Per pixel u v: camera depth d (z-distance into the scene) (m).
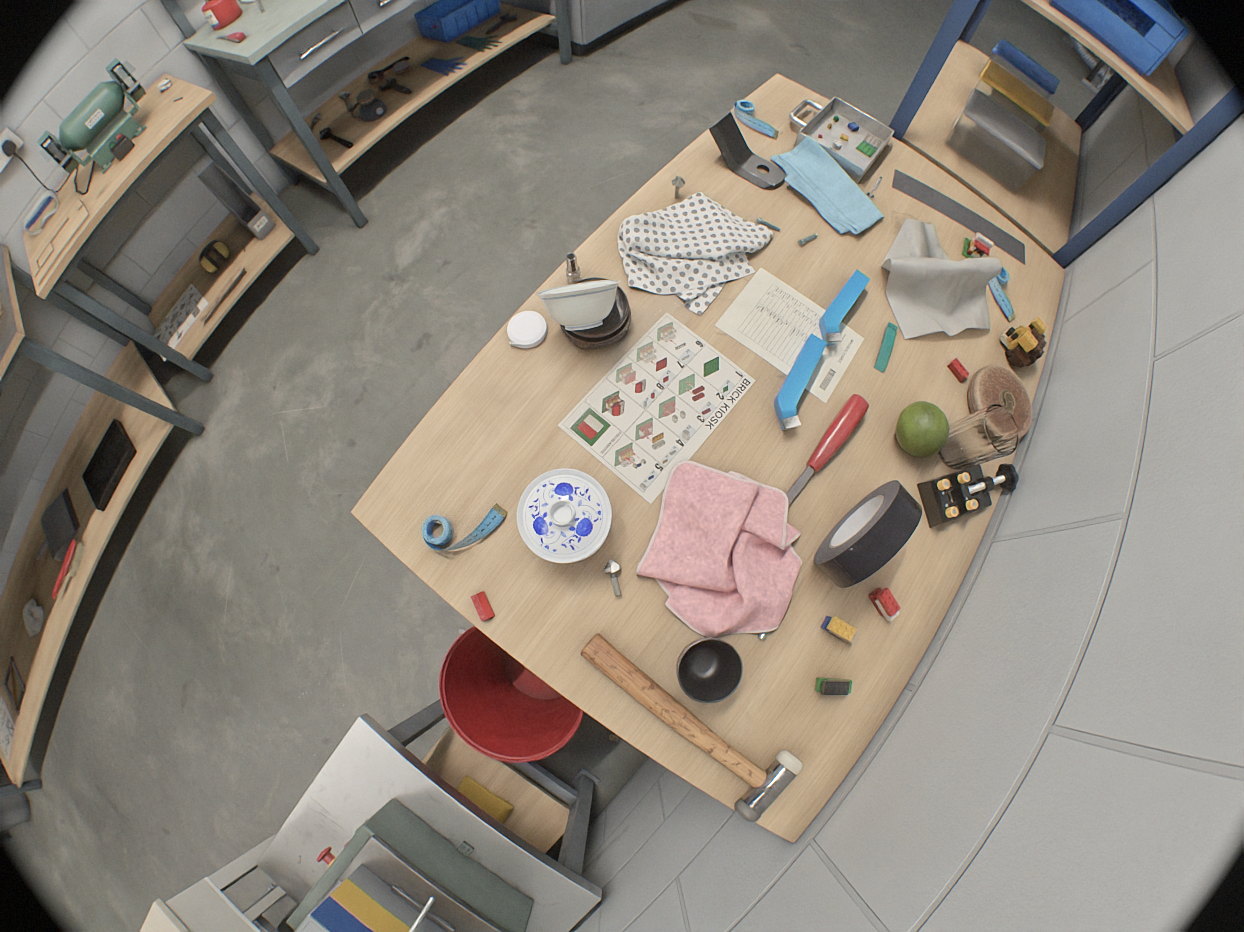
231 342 1.598
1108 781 0.202
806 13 2.143
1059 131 0.798
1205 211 0.309
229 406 1.537
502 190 1.736
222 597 1.380
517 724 1.100
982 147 0.749
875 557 0.448
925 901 0.269
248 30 0.866
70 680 1.258
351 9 0.977
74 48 0.582
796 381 0.587
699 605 0.539
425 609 1.393
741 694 0.531
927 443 0.536
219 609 1.370
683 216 0.653
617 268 0.650
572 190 1.734
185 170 1.288
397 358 1.572
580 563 0.564
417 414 1.527
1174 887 0.105
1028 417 0.580
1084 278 0.603
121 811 1.142
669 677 0.535
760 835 0.563
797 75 1.955
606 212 1.708
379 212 1.723
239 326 1.614
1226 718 0.139
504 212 1.709
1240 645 0.153
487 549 0.566
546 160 1.774
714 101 1.877
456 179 1.755
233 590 1.387
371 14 1.043
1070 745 0.256
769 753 0.514
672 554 0.555
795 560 0.556
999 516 0.561
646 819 0.950
